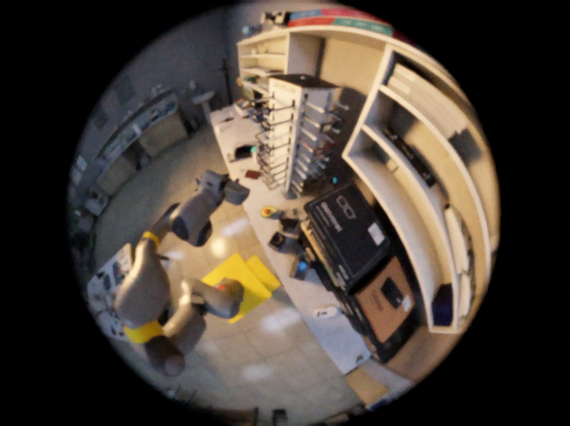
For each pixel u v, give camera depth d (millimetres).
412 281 496
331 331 570
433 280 278
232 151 1056
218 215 1715
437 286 262
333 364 942
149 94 1062
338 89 470
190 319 261
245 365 928
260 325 1211
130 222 1546
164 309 1104
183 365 100
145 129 1403
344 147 686
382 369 274
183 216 271
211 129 2519
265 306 1314
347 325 581
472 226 127
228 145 1090
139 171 2052
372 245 468
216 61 1374
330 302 648
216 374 766
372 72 258
